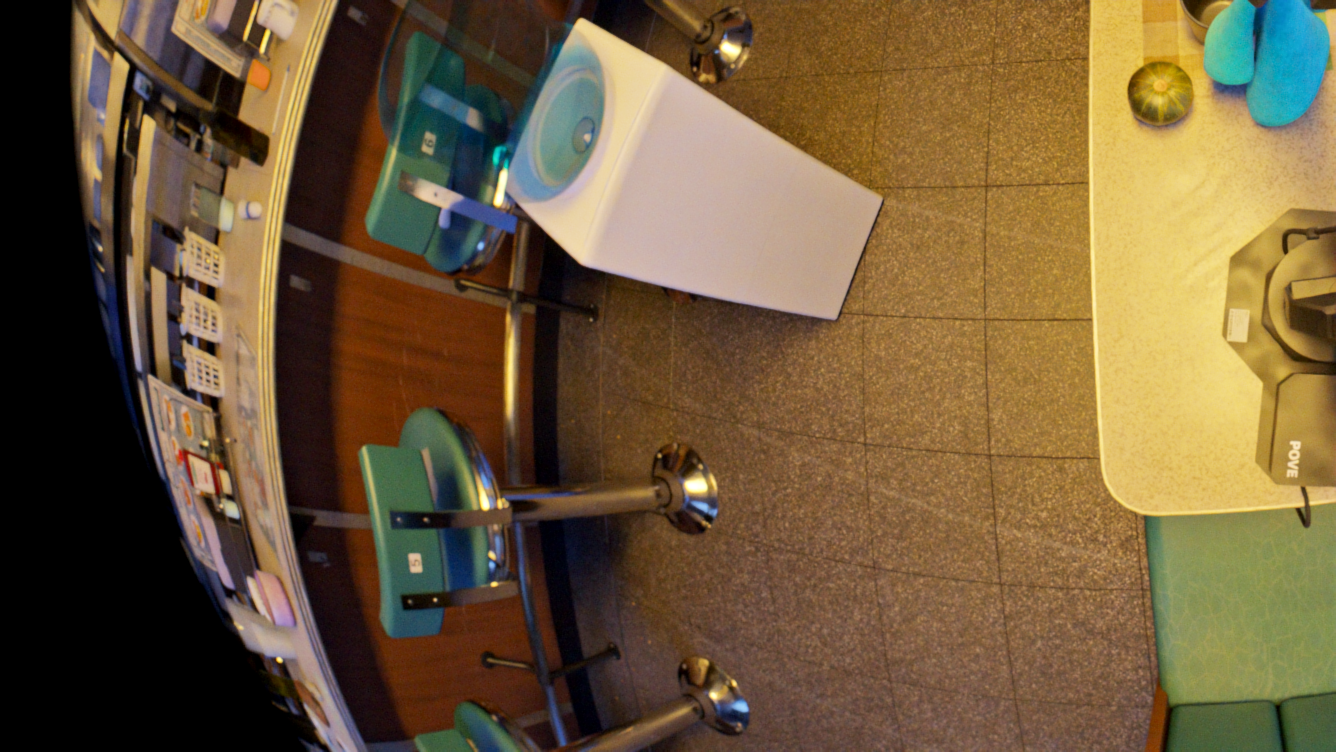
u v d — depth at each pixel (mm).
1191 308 701
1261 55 673
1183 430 647
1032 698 1012
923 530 1172
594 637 878
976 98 1595
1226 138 779
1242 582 799
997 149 1543
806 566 1102
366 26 703
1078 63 1634
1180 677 729
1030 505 1214
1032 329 1377
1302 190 755
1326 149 775
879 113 1575
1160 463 631
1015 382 1327
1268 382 660
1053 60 1639
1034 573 1148
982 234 1461
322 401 387
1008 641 1072
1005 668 1041
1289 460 587
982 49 1648
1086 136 1560
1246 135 781
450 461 479
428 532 330
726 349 1308
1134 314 697
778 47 1647
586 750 427
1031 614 1105
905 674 1009
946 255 1438
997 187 1506
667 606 985
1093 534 1193
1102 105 794
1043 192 1504
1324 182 759
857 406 1282
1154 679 1049
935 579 1124
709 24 1553
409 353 699
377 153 720
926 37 1661
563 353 1240
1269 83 687
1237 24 643
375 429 517
